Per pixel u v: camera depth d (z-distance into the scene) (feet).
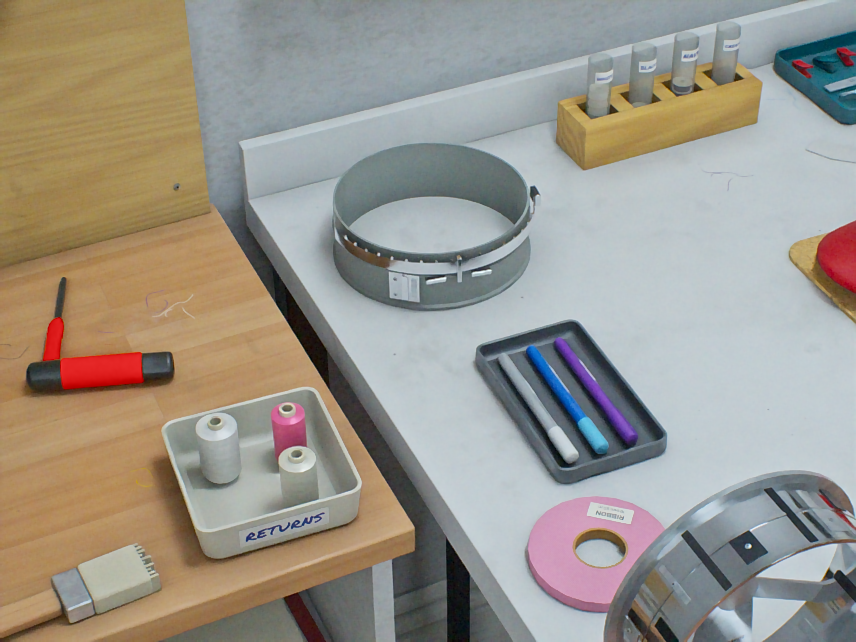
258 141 4.994
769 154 5.255
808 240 4.844
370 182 4.963
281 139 5.003
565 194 5.086
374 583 4.164
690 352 4.458
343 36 5.016
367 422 6.082
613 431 4.191
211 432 3.944
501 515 3.968
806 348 4.465
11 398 4.341
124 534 3.933
